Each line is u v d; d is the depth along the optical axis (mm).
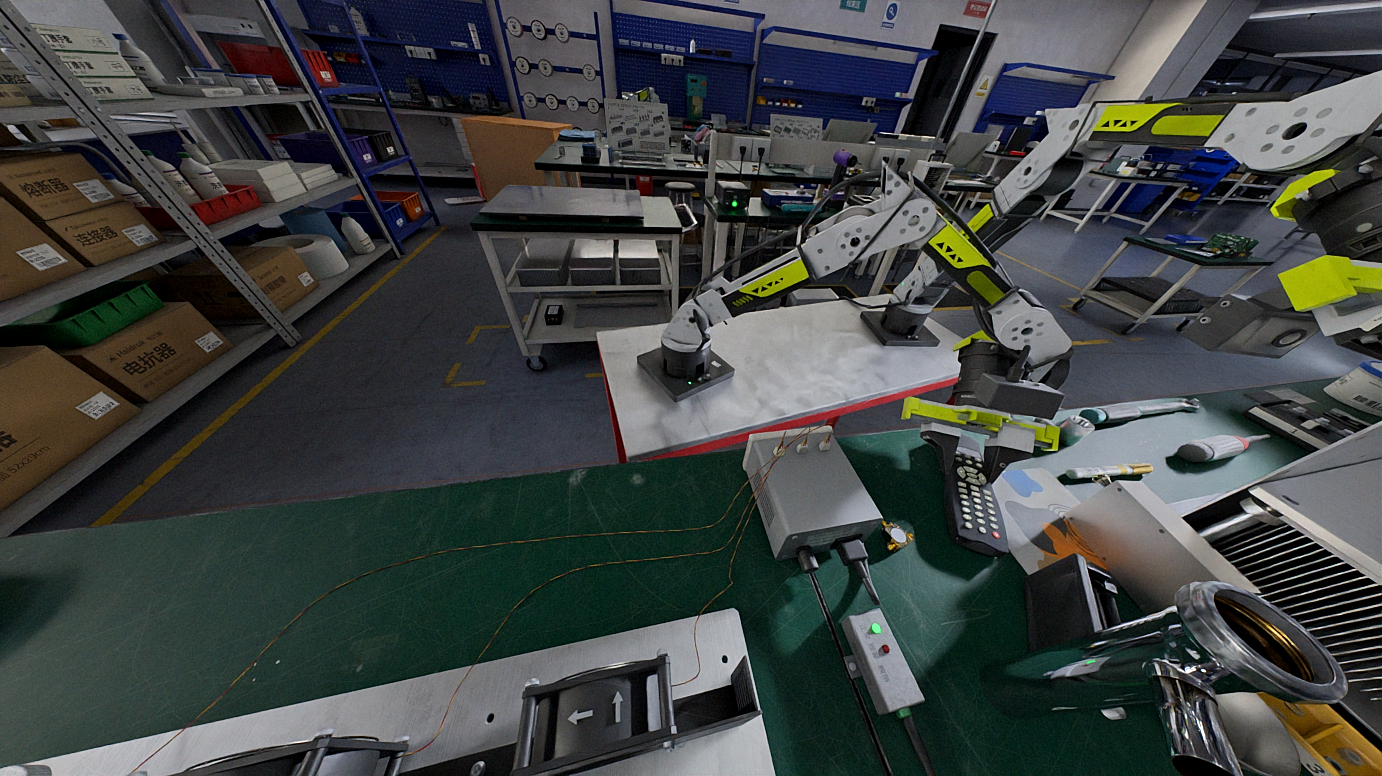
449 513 393
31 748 243
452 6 3634
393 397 1572
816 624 339
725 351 728
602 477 444
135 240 1287
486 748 253
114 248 1235
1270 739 283
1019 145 5554
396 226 2709
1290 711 314
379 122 4132
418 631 310
